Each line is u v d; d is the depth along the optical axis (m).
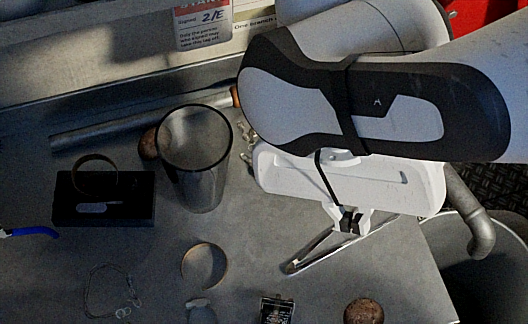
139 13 0.704
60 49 0.891
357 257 0.936
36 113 0.982
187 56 0.979
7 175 0.979
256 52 0.553
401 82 0.437
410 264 0.933
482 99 0.400
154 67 0.979
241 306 0.904
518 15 0.415
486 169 1.995
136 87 0.999
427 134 0.438
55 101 0.972
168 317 0.895
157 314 0.896
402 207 0.739
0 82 0.910
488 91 0.399
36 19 0.669
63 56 0.904
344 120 0.484
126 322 0.888
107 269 0.922
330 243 0.945
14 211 0.955
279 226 0.954
